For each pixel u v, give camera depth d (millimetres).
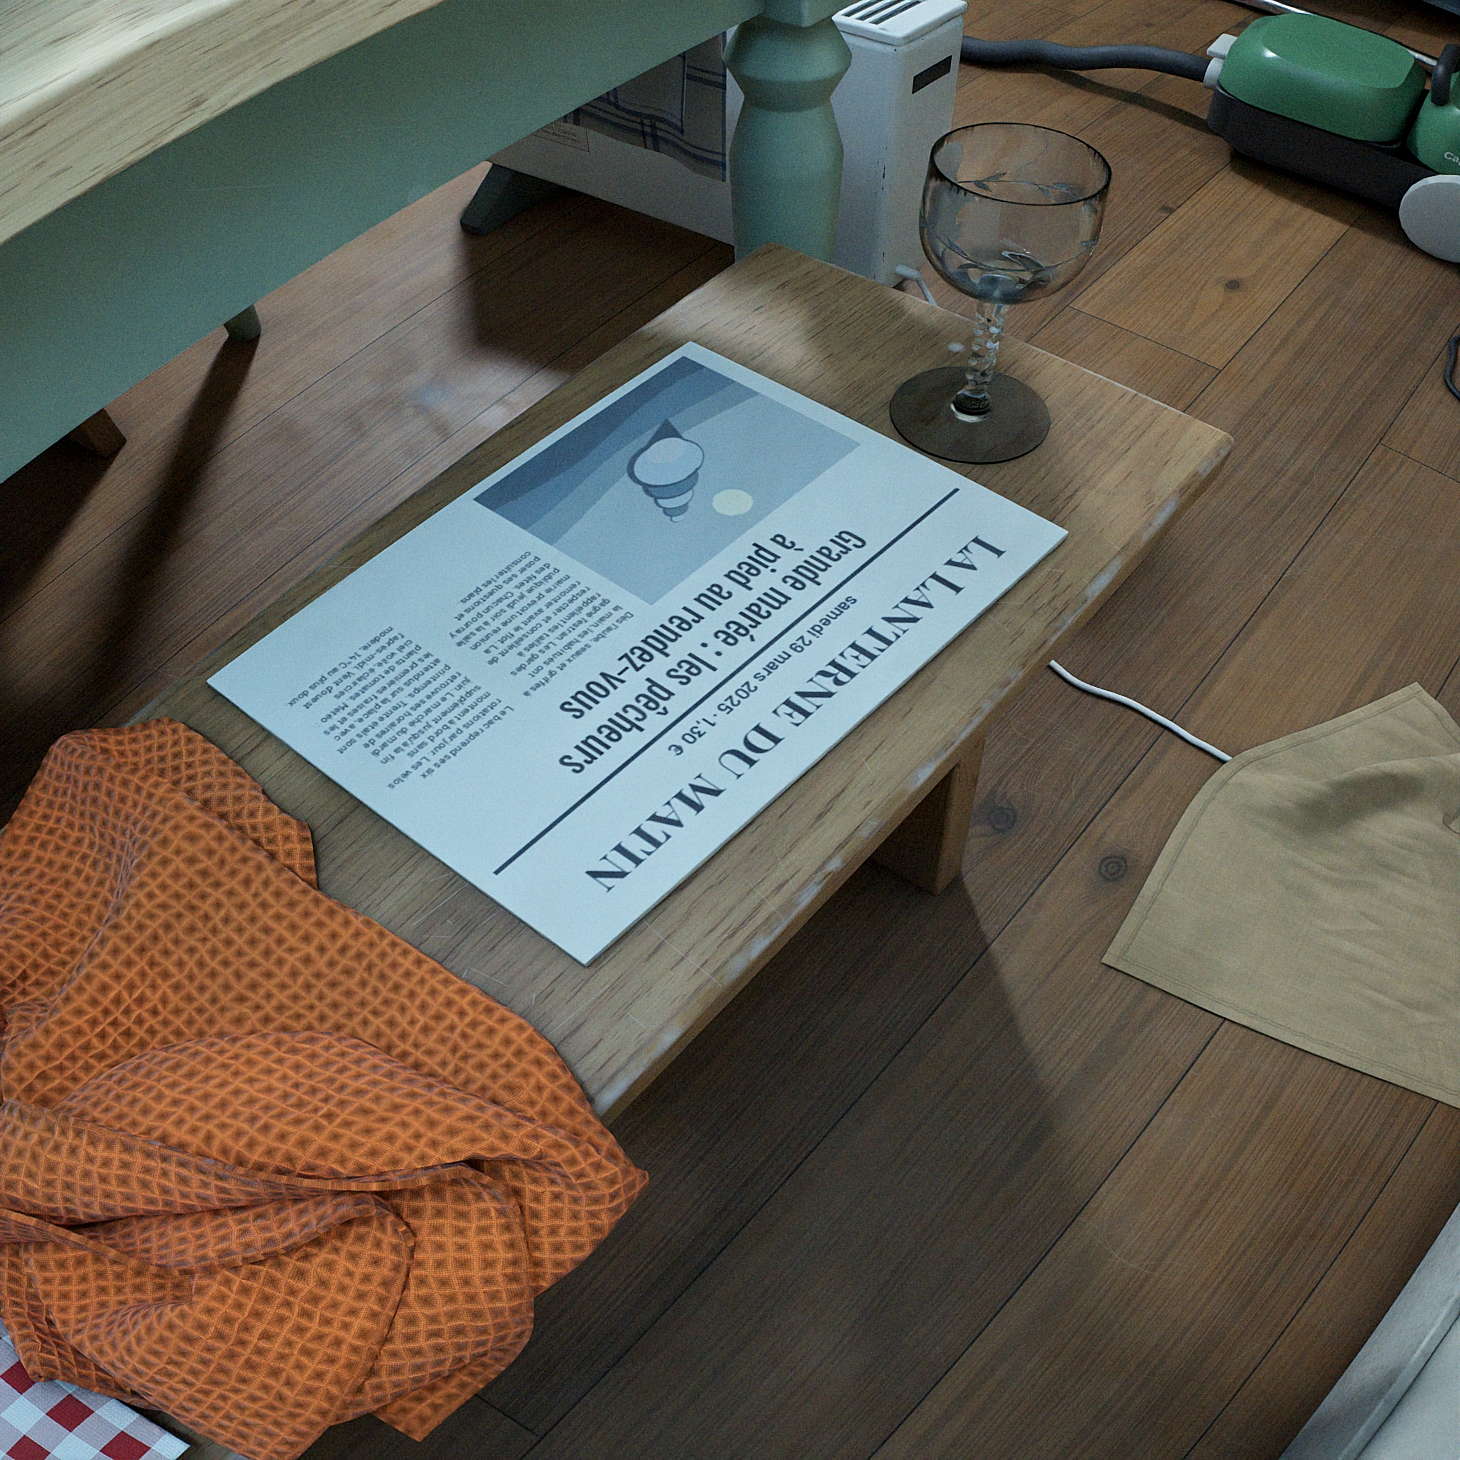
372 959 458
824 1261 819
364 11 330
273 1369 365
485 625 532
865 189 1043
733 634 527
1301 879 942
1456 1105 850
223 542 1128
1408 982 898
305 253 436
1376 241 1323
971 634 532
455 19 405
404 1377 379
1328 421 1175
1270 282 1280
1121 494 568
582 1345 794
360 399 1211
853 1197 840
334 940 461
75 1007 431
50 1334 378
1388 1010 888
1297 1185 830
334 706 515
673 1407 773
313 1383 366
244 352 1254
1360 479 1138
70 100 278
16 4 307
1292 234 1324
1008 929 932
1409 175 1251
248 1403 364
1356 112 1217
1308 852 952
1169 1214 826
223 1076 411
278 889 466
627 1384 781
